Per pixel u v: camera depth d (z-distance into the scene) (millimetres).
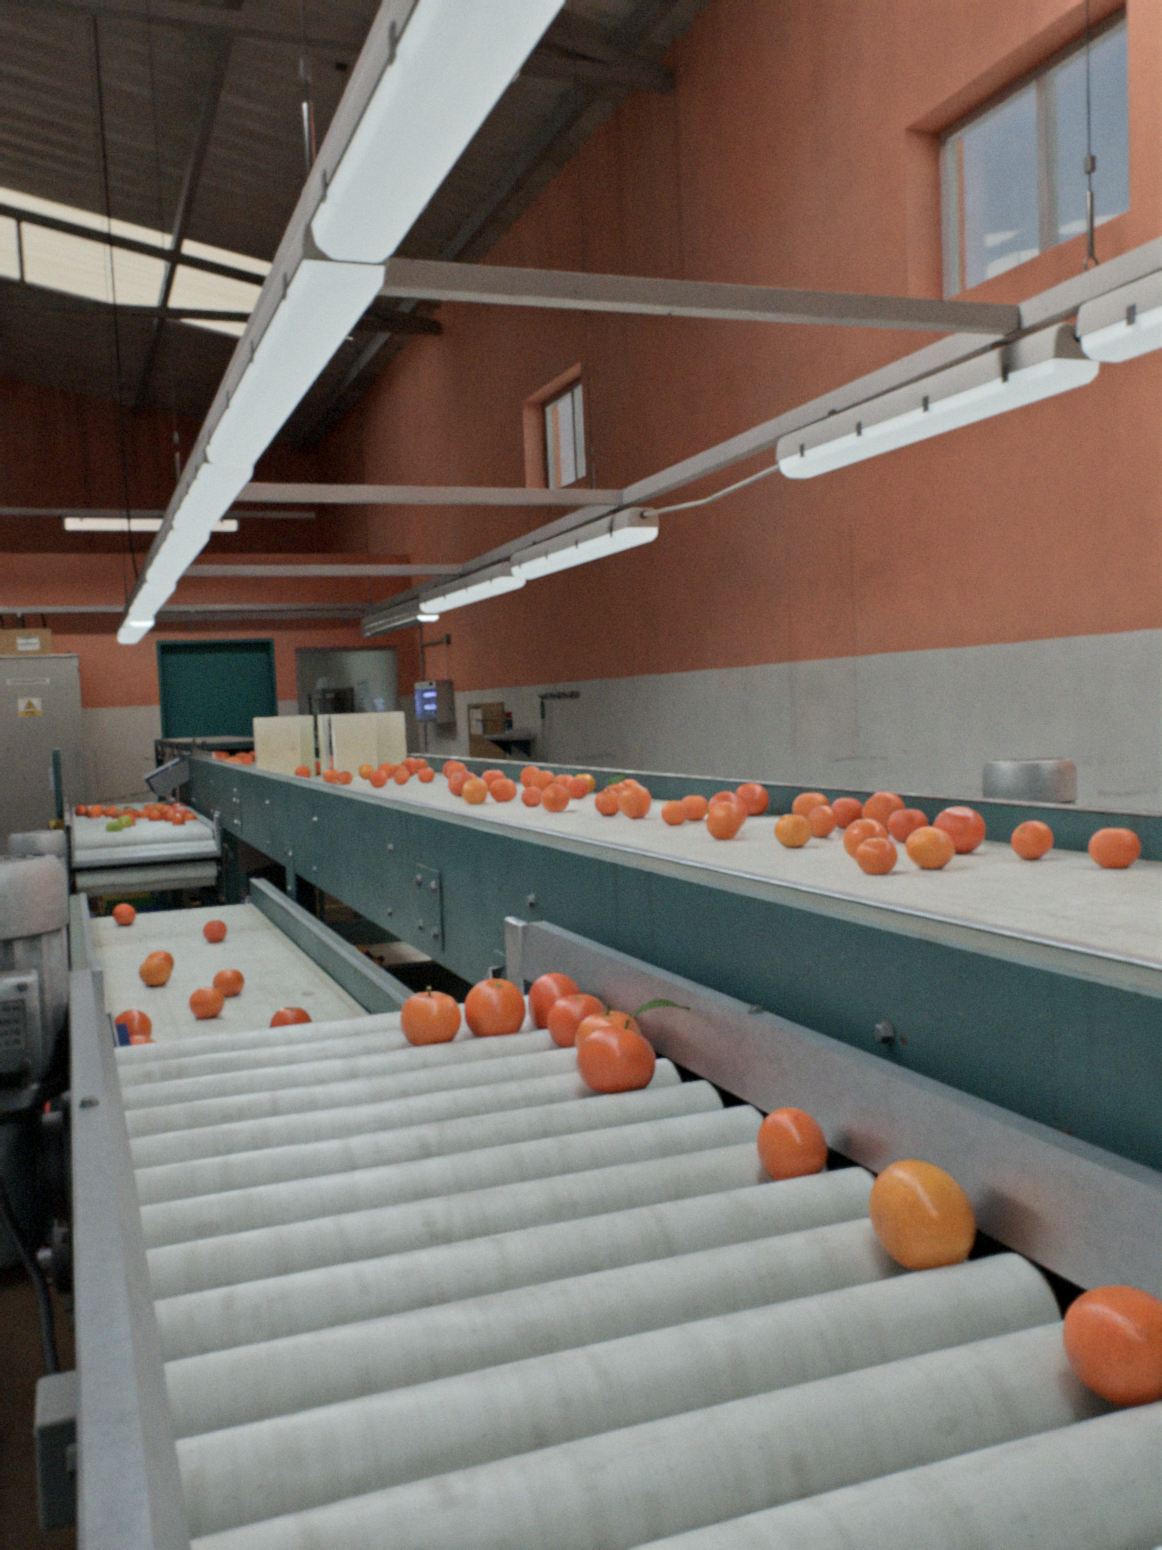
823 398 2930
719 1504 547
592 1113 1020
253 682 11688
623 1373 624
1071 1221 692
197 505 3055
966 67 4576
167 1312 704
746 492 6159
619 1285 711
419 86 1141
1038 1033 782
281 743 4511
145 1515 420
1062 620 4277
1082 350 2239
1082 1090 751
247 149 8403
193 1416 622
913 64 4845
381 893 2428
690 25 6425
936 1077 878
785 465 3051
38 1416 895
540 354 8596
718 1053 1059
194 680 11514
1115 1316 590
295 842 3323
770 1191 831
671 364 6818
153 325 12043
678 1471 549
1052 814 1741
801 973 1033
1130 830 1616
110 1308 567
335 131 1396
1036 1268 712
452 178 8381
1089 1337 590
